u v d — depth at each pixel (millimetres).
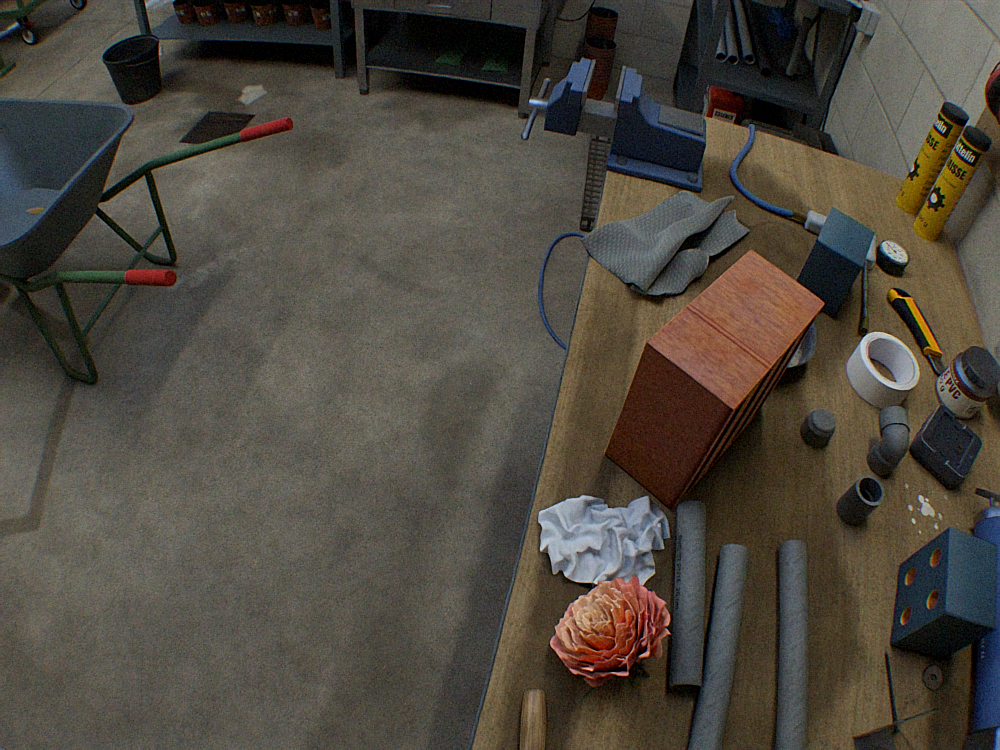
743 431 797
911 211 1114
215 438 1759
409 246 2233
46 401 1777
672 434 652
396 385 1903
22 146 1767
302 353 1947
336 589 1548
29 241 1403
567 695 606
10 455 1657
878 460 758
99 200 1750
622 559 677
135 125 2648
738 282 661
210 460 1719
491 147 2600
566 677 616
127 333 1949
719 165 1125
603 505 720
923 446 767
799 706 573
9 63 3084
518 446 1815
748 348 610
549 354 2003
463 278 2160
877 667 625
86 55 3124
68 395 1797
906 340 915
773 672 623
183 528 1598
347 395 1872
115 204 2315
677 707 602
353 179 2433
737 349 608
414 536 1645
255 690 1382
